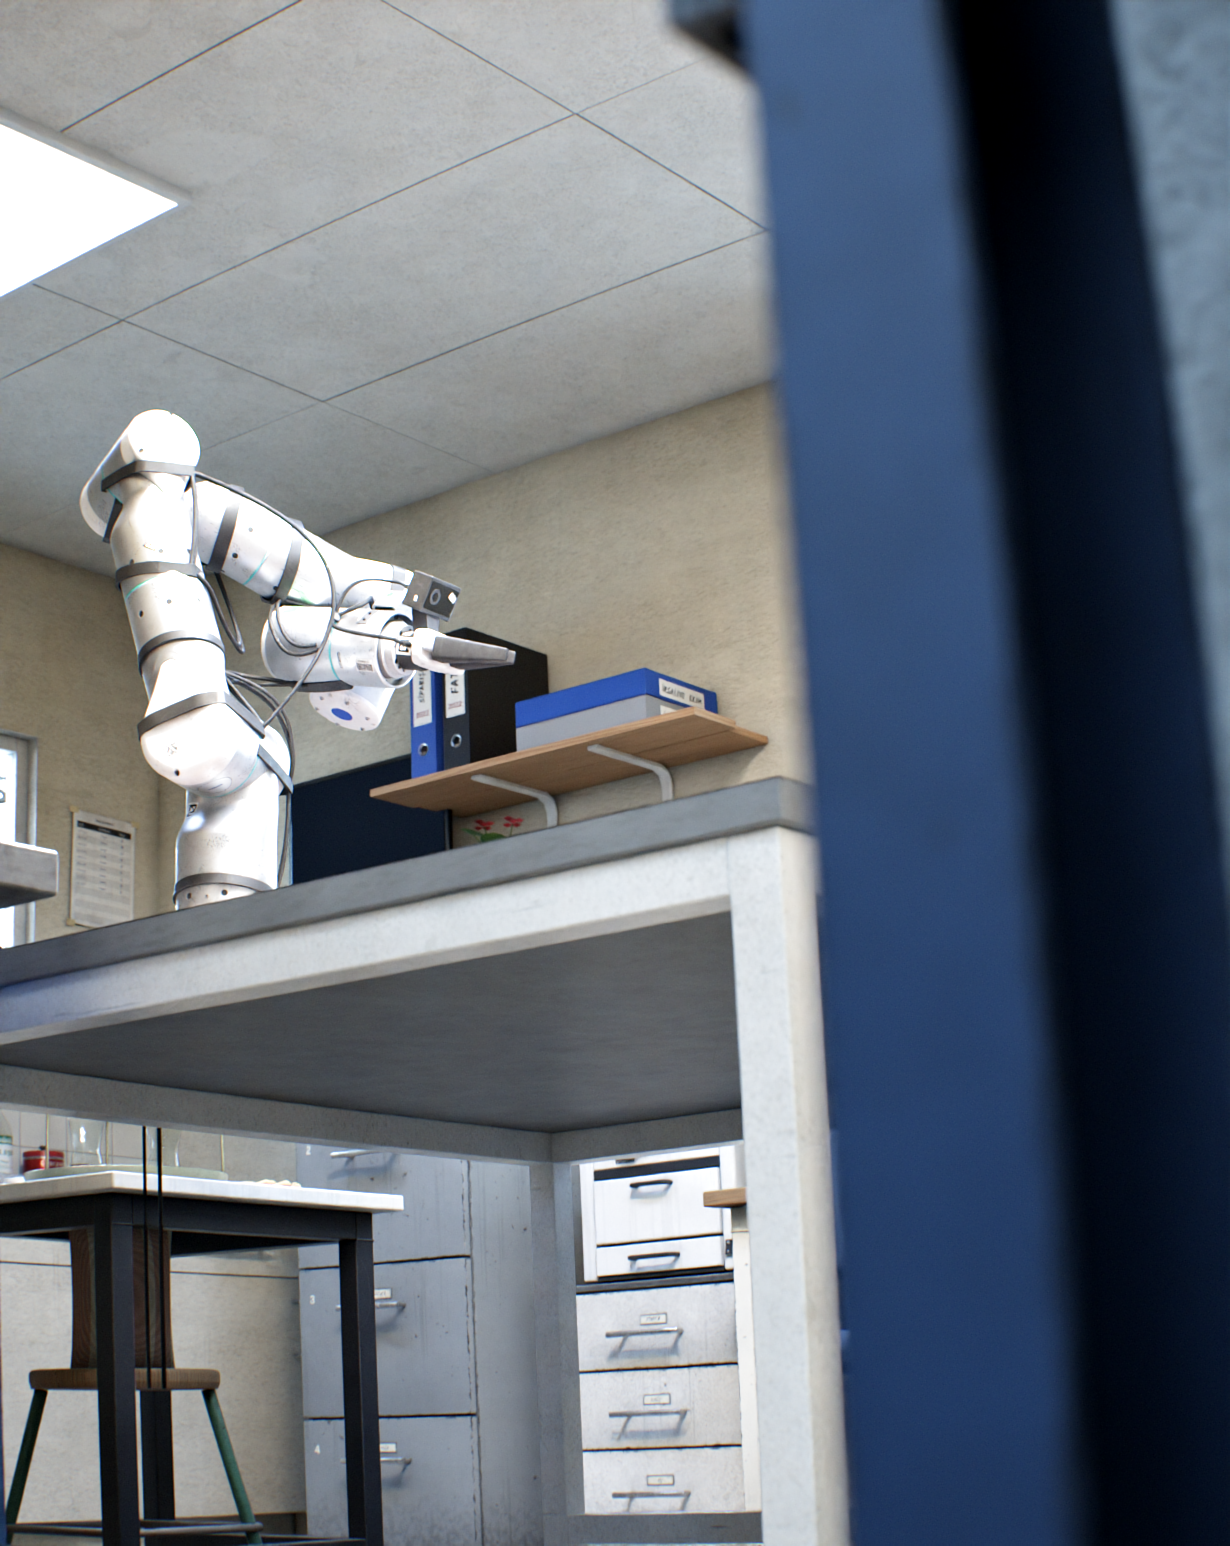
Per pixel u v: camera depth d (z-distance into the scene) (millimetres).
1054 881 433
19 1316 4971
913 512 377
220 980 2033
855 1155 362
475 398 5388
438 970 2205
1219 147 636
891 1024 363
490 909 1867
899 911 366
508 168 4385
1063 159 459
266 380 5237
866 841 372
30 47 3871
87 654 6269
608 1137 3389
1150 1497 398
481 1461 4530
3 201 4332
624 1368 4541
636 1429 4496
